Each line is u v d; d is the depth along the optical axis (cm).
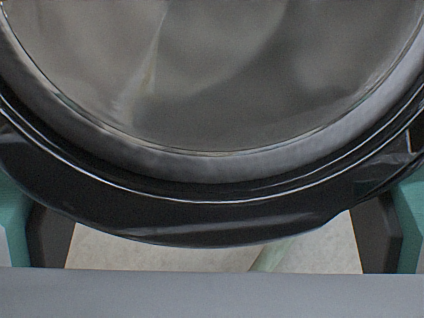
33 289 6.0
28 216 9.6
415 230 8.8
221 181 9.6
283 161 9.6
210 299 5.9
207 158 9.4
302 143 9.5
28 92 8.9
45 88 8.9
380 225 9.9
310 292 6.0
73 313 5.7
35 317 5.7
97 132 9.1
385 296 5.9
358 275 6.2
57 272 6.1
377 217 10.1
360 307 5.8
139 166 9.3
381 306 5.9
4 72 8.8
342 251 51.4
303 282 6.1
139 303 5.8
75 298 5.9
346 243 51.4
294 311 5.8
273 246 49.6
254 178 9.7
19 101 8.9
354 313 5.8
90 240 51.5
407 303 5.9
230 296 5.9
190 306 5.8
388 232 9.4
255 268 49.5
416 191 9.5
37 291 5.9
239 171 9.5
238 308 5.8
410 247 9.0
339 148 9.8
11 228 8.8
